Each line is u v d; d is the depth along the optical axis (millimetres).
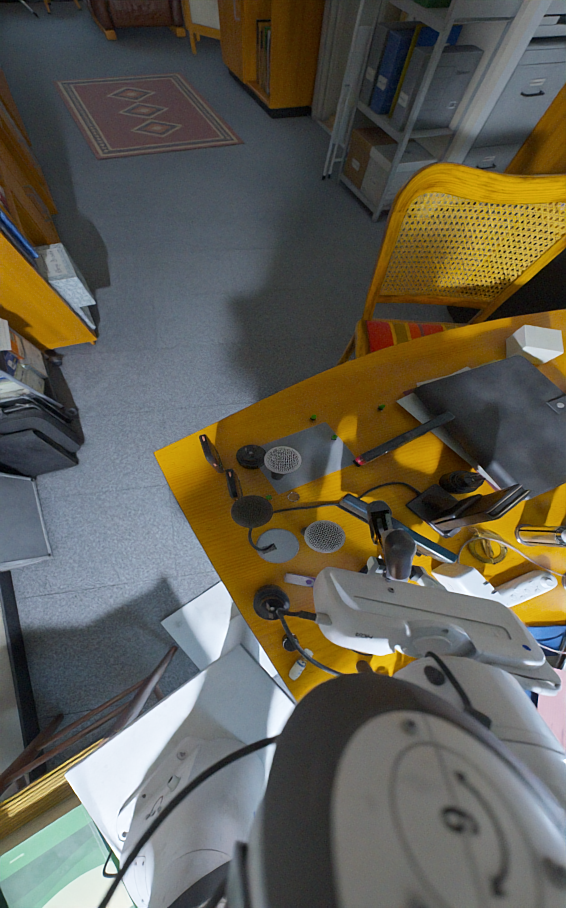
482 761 85
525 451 477
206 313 1594
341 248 1850
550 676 224
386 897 62
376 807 74
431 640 232
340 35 2025
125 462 1258
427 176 653
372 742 88
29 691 942
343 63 2215
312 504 496
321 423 555
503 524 500
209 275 1703
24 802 544
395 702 101
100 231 1799
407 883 63
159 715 450
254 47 2298
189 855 300
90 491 1204
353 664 414
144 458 1268
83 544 1127
